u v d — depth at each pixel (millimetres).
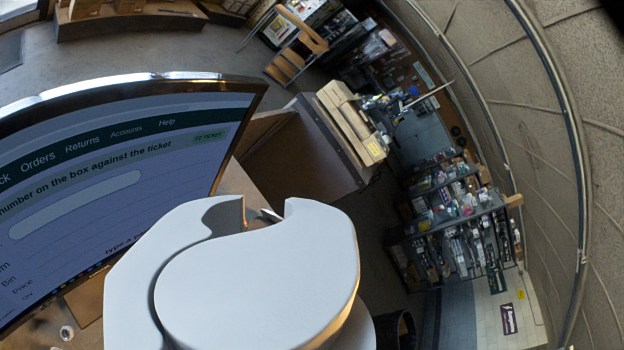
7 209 75
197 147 255
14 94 486
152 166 217
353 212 3220
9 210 78
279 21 2947
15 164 67
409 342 1982
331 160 1344
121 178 189
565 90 393
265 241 63
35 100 57
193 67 1927
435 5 1316
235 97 224
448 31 1631
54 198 124
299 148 1402
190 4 1864
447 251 3285
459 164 3760
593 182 470
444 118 5321
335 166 1355
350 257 58
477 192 2639
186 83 156
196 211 80
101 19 924
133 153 178
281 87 3072
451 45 1885
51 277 173
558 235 1254
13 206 81
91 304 285
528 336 2054
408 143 6510
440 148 6007
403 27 3627
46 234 135
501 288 3242
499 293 3204
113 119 128
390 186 5087
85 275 243
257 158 1609
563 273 1203
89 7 675
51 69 738
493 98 1751
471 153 5403
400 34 4406
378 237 3585
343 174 1359
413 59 4732
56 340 214
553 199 1207
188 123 207
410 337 2007
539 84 669
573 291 873
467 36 1280
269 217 663
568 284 1074
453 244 3023
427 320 4169
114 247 268
